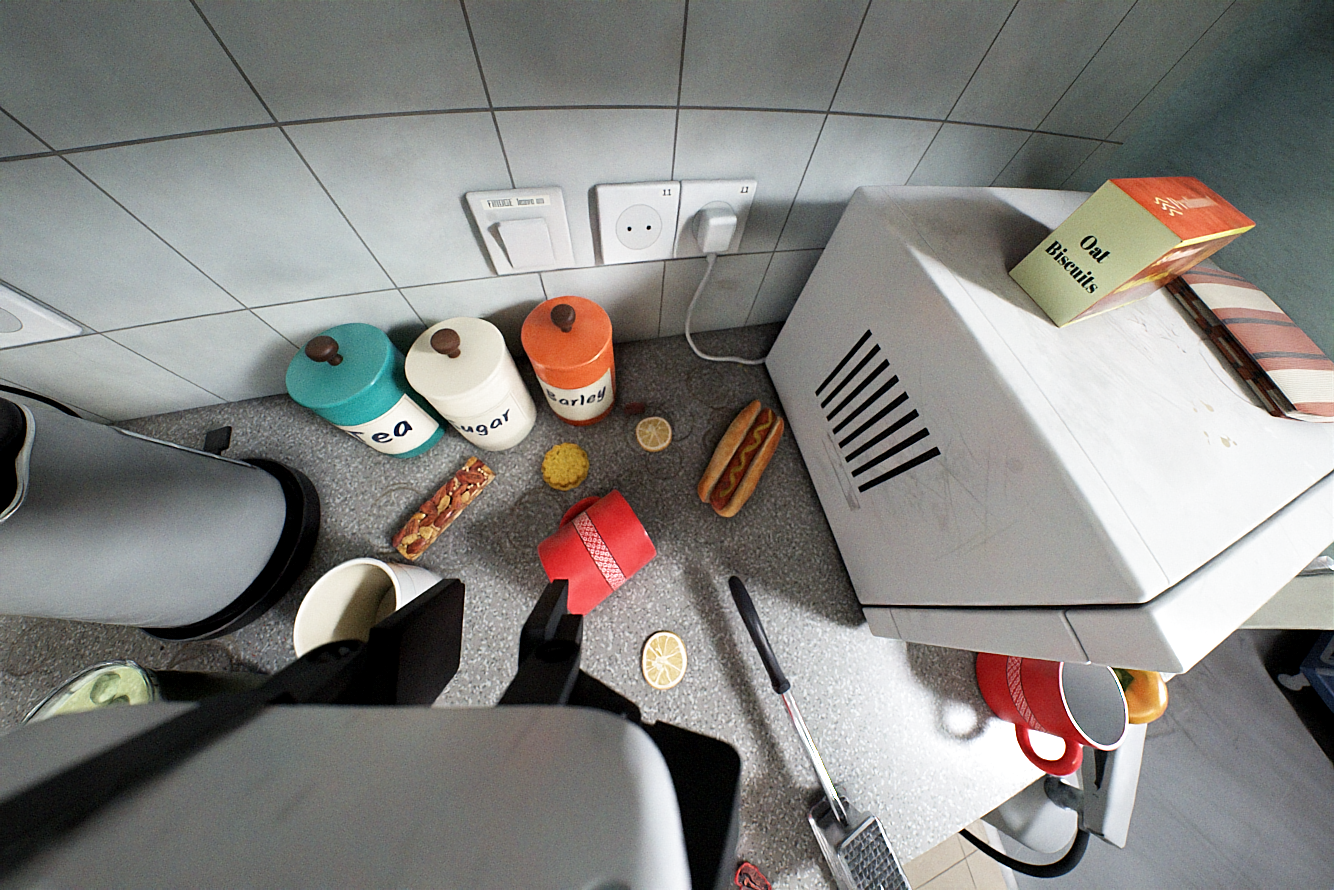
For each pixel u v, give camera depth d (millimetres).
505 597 351
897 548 305
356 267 315
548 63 230
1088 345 225
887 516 312
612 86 250
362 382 303
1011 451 201
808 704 335
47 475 179
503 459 418
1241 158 382
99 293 261
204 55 176
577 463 411
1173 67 318
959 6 248
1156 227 172
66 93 167
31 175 189
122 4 150
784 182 353
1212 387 224
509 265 349
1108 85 326
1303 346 237
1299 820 983
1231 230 185
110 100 176
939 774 315
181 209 235
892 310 273
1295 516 180
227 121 204
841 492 375
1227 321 242
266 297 313
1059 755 328
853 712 334
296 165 237
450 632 108
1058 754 328
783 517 420
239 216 251
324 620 268
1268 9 285
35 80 159
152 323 298
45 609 194
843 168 354
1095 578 165
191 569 255
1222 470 188
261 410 411
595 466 426
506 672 322
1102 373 214
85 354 300
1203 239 176
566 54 228
